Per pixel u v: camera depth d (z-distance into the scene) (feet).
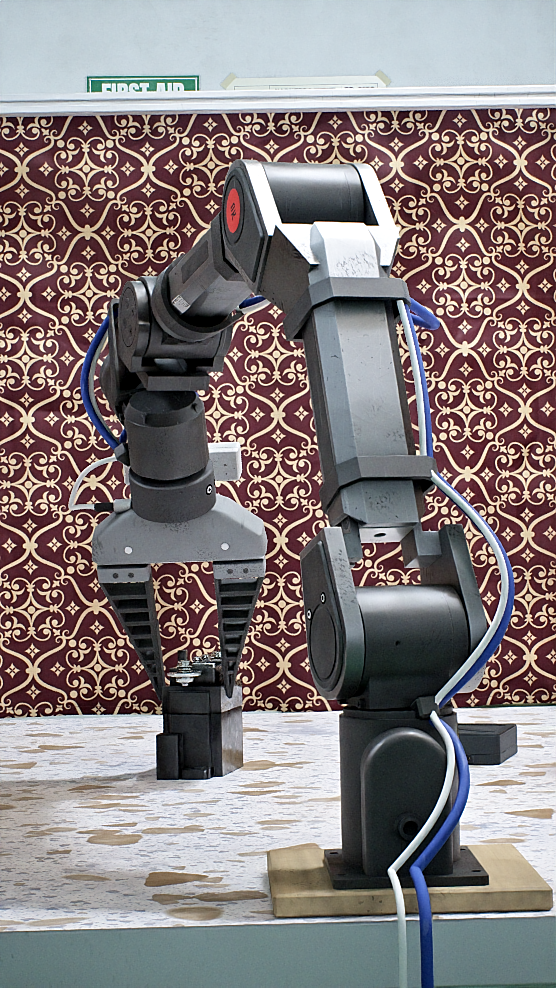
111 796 5.111
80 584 7.195
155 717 7.056
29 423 7.147
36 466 7.152
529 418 7.255
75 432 7.184
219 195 7.157
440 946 3.504
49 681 7.173
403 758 3.593
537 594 7.264
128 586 5.393
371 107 7.069
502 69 18.450
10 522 7.141
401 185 7.212
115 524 5.242
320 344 3.894
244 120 7.175
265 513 7.189
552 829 4.441
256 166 4.111
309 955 3.497
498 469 7.227
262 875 3.960
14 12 18.395
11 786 5.342
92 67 18.402
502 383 7.224
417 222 7.199
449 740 3.618
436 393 7.169
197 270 4.603
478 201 7.196
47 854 4.260
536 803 4.831
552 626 7.257
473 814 4.681
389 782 3.592
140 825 4.627
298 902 3.536
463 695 7.172
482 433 7.205
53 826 4.641
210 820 4.679
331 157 7.166
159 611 7.155
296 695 7.146
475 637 3.719
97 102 7.053
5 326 7.142
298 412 7.172
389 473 3.797
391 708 3.835
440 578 3.836
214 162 7.158
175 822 4.660
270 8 18.426
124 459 5.221
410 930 3.502
